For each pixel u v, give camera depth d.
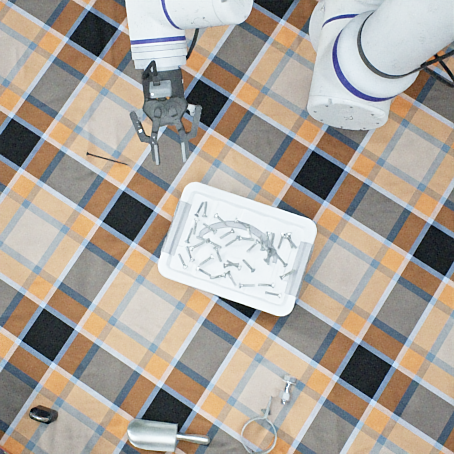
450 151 1.495
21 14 1.554
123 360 1.430
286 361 1.427
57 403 1.418
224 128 1.507
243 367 1.426
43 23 1.550
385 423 1.406
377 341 1.432
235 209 1.344
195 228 1.331
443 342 1.430
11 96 1.523
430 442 1.399
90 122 1.512
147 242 1.469
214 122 1.510
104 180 1.491
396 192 1.481
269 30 1.542
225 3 1.066
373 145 1.498
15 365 1.431
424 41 0.987
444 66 1.366
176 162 1.496
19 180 1.493
